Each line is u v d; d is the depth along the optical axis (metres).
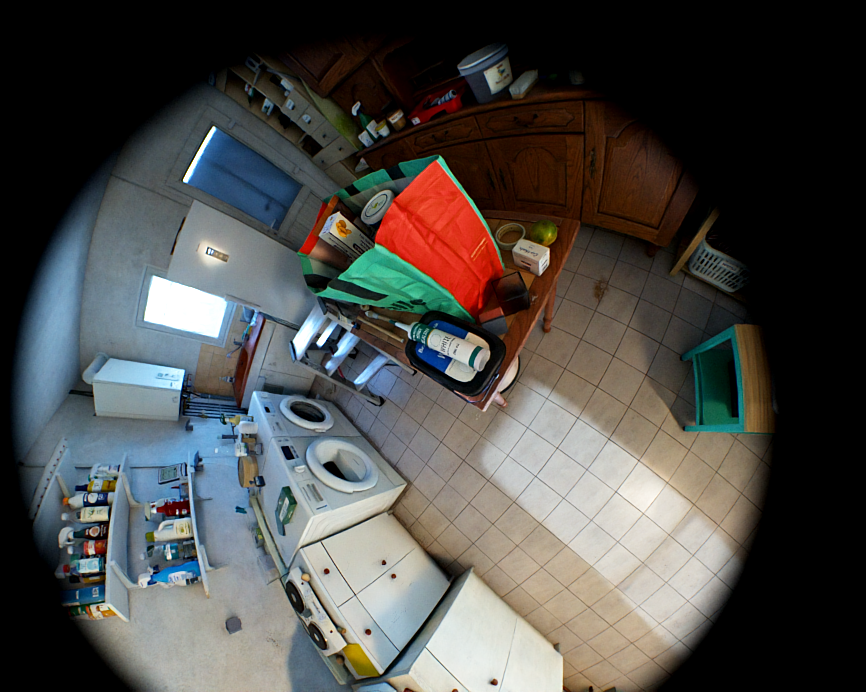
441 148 0.774
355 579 0.908
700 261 0.377
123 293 0.977
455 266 0.415
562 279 0.961
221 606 0.678
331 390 2.160
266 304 1.499
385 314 0.802
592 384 0.869
